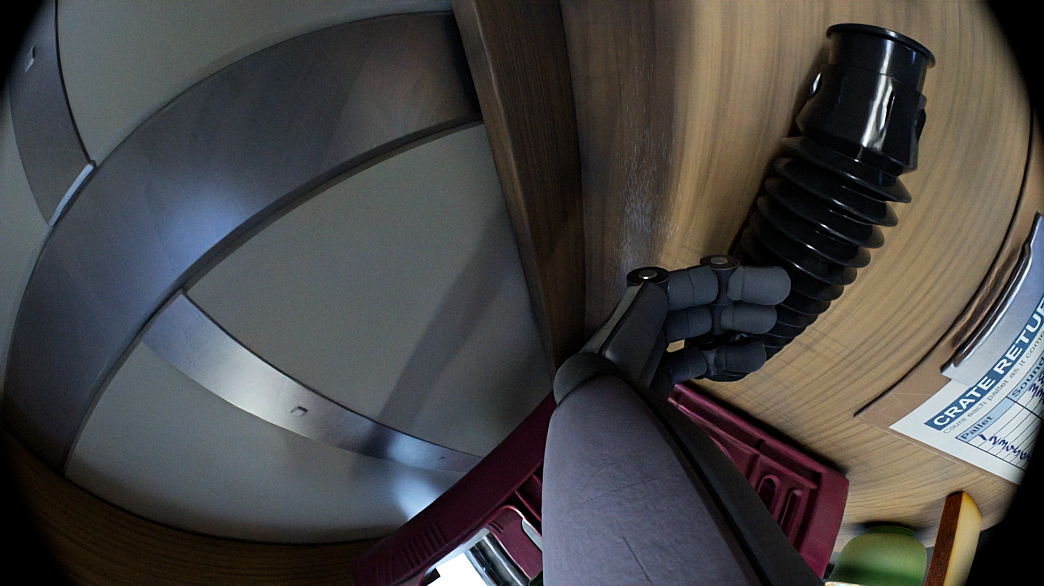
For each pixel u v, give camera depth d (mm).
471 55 77
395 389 135
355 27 51
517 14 68
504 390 242
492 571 1838
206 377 50
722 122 66
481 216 133
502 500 131
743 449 110
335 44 50
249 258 59
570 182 139
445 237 122
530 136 103
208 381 51
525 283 189
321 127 62
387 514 186
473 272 145
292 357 82
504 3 63
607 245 165
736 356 51
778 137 51
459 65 85
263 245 62
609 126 108
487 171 123
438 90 85
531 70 87
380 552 101
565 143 122
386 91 71
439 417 180
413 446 169
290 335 79
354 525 151
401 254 108
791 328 55
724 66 52
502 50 74
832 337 58
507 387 243
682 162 91
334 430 108
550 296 177
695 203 97
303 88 51
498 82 80
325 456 109
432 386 159
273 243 65
